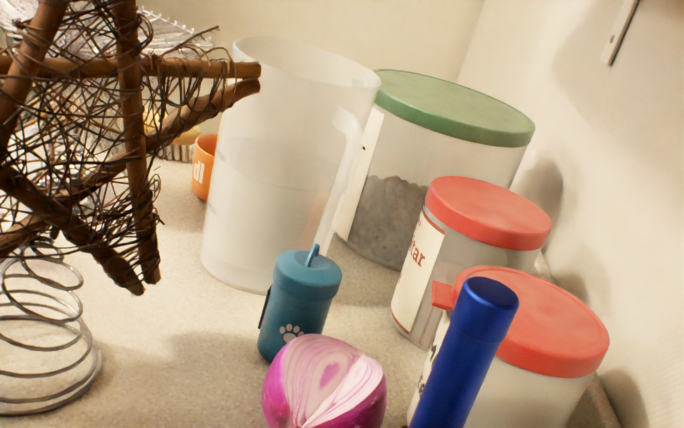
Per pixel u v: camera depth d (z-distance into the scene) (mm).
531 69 889
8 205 549
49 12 292
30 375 361
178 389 412
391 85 626
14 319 429
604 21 672
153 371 421
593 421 443
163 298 492
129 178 377
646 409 416
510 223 486
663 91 509
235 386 428
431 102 608
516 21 1050
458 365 300
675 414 387
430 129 574
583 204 599
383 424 434
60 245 518
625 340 464
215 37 1450
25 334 419
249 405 416
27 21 302
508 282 423
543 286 432
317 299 431
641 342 443
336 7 1411
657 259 452
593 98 645
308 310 435
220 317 490
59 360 407
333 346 406
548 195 693
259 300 524
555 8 857
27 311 357
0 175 321
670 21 529
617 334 477
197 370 432
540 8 929
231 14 1430
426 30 1418
